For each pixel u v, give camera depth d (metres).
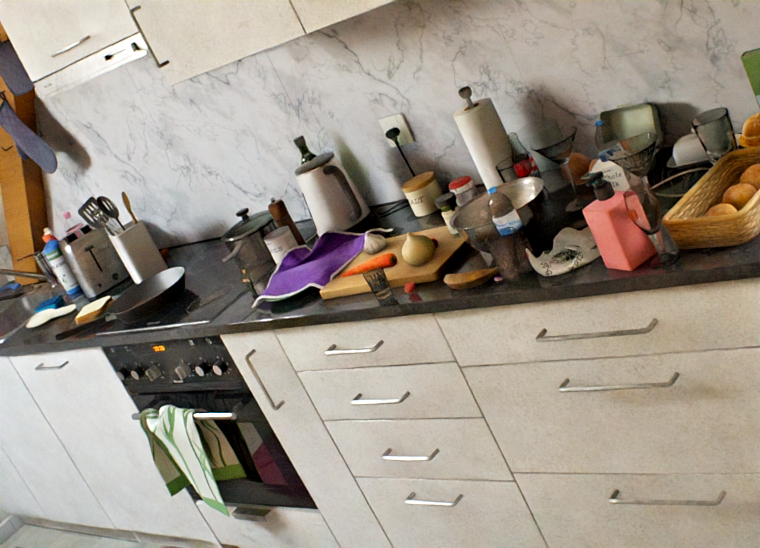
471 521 2.816
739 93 2.457
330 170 3.039
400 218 3.097
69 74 3.274
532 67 2.750
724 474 2.245
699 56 2.469
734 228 1.992
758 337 2.025
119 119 3.829
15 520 4.817
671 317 2.121
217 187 3.705
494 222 2.361
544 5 2.637
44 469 4.241
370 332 2.661
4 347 3.851
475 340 2.468
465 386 2.565
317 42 3.118
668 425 2.265
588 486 2.499
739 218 1.978
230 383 3.138
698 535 2.375
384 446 2.863
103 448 3.826
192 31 2.869
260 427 3.158
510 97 2.836
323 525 3.238
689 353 2.140
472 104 2.789
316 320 2.723
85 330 3.304
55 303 3.987
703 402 2.181
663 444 2.300
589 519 2.554
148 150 3.821
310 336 2.804
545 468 2.551
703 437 2.226
